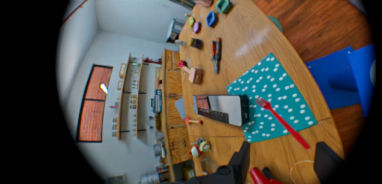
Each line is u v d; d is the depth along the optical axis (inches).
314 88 7.07
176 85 73.42
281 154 7.89
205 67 22.44
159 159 49.03
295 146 7.11
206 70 21.94
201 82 22.95
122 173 32.33
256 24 13.25
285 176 6.63
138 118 60.41
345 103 17.94
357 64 6.23
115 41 74.06
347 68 11.20
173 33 73.50
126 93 63.22
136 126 51.07
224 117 13.09
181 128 58.27
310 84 7.42
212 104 15.58
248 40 14.10
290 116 8.34
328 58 24.24
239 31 15.73
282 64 9.94
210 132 17.87
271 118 9.88
